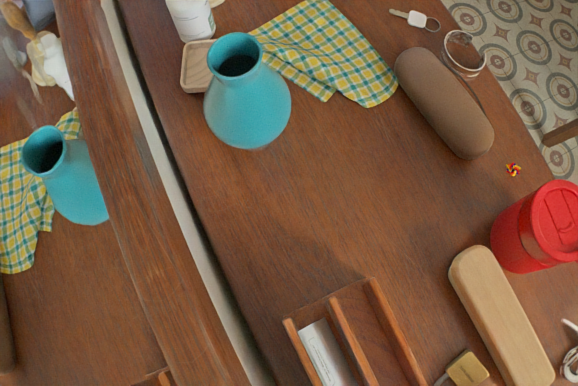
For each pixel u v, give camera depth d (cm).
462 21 154.3
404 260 51.4
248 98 42.2
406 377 47.0
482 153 51.3
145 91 62.8
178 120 56.2
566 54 150.9
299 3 60.2
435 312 49.8
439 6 59.9
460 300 50.0
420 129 55.2
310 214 52.9
